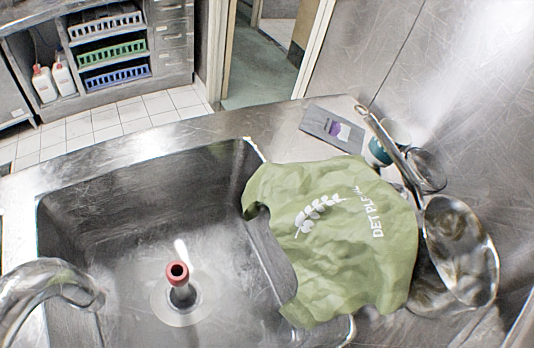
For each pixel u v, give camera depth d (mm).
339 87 703
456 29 296
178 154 514
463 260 364
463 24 276
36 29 1462
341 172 429
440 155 461
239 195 695
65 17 1374
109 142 520
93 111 1885
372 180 382
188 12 1443
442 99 404
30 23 1100
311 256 400
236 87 2045
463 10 259
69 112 1836
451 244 393
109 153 505
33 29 1581
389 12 424
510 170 297
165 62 1738
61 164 493
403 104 513
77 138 1738
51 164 493
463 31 284
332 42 647
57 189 465
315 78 790
